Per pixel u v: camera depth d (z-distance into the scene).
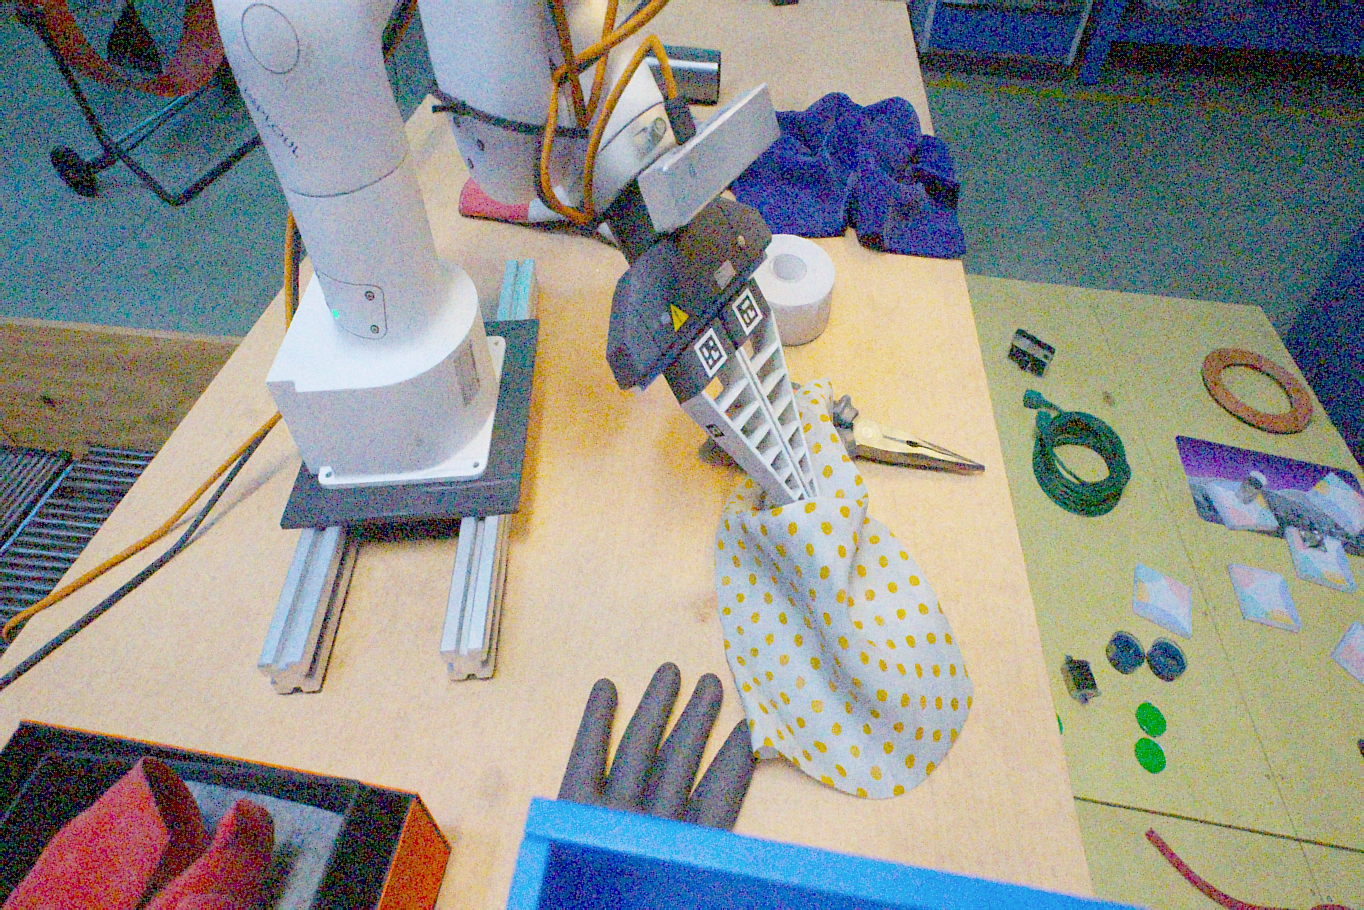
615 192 0.374
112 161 2.388
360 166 0.379
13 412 1.459
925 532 0.516
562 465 0.553
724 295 0.429
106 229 2.364
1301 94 3.032
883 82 0.977
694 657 0.456
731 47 1.045
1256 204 2.496
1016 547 0.508
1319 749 1.198
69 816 0.372
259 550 0.504
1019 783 0.409
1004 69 3.103
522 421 0.527
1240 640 1.319
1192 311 1.913
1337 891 1.070
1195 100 2.996
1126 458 1.590
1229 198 2.520
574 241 0.737
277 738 0.423
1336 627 1.338
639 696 0.440
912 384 0.610
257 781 0.337
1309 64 3.221
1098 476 1.557
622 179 0.371
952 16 2.979
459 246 0.732
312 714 0.432
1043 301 1.934
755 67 1.003
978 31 2.999
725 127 0.341
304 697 0.438
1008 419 1.661
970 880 0.193
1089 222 2.419
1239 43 2.908
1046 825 0.395
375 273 0.416
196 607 0.476
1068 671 1.251
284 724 0.428
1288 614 1.334
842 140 0.774
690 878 0.202
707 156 0.334
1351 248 1.736
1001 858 0.385
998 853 0.386
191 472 0.547
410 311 0.443
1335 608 1.362
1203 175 2.617
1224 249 2.326
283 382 0.442
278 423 0.579
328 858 0.301
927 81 3.091
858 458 0.559
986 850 0.387
